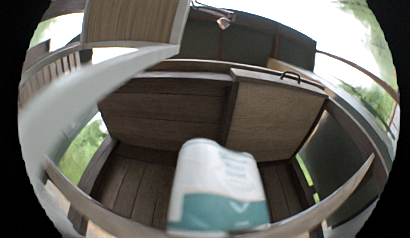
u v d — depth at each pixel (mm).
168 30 345
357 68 622
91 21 248
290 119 484
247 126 502
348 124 264
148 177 624
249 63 1890
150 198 510
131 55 127
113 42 316
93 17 239
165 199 526
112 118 621
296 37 1601
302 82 478
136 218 380
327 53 1237
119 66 108
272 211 467
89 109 927
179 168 211
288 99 426
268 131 521
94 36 299
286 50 1743
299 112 462
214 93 537
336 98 476
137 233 55
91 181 384
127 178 577
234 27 1623
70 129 558
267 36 1660
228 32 1665
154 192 548
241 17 1536
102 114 604
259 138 545
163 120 623
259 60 1860
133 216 384
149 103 564
